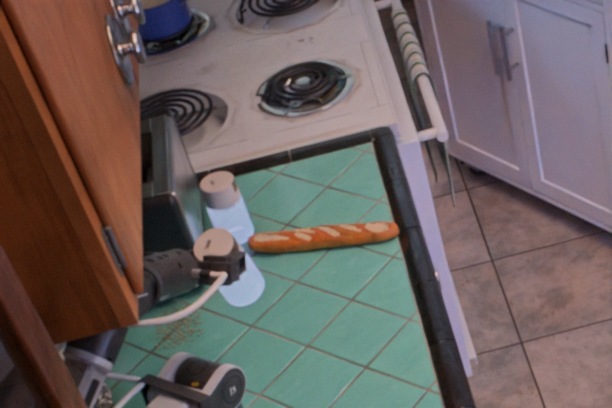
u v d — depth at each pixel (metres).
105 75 1.435
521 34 3.087
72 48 1.297
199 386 1.636
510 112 3.308
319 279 1.987
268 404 1.799
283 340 1.894
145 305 1.488
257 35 2.602
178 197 1.911
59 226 1.219
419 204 2.416
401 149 2.327
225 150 2.305
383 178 2.157
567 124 3.164
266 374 1.846
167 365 1.658
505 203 3.587
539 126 3.258
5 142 1.150
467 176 3.710
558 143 3.240
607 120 3.027
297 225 2.099
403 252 2.002
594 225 3.453
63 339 1.308
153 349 1.929
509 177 3.496
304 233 2.037
